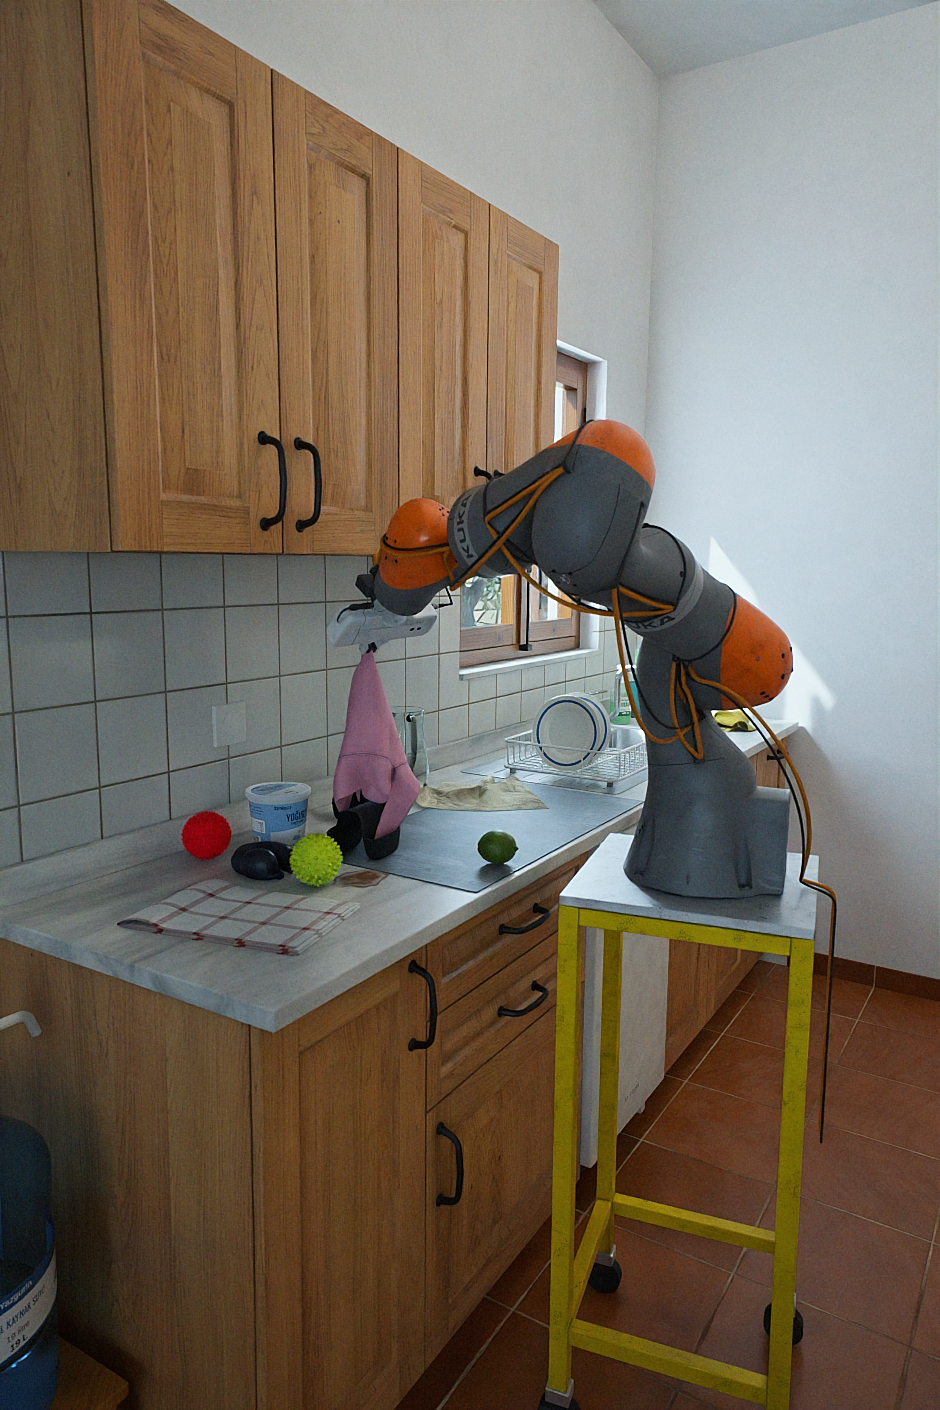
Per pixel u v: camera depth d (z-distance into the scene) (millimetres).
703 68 3298
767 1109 2602
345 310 1610
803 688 3366
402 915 1500
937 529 3088
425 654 2480
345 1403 1456
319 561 2104
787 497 3317
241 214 1402
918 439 3086
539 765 2435
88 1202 1455
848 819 3341
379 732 1738
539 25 2682
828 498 3248
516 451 2126
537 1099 1923
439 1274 1651
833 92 3099
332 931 1433
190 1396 1377
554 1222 1577
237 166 1390
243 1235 1277
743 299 3316
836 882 3388
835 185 3126
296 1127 1294
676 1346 1824
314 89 1971
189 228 1328
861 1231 2140
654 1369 1551
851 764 3313
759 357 3311
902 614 3171
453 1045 1627
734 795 1501
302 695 2095
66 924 1455
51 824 1602
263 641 1980
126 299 1251
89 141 1211
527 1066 1887
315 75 1970
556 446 1264
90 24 1184
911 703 3190
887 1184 2301
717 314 3368
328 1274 1386
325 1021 1326
